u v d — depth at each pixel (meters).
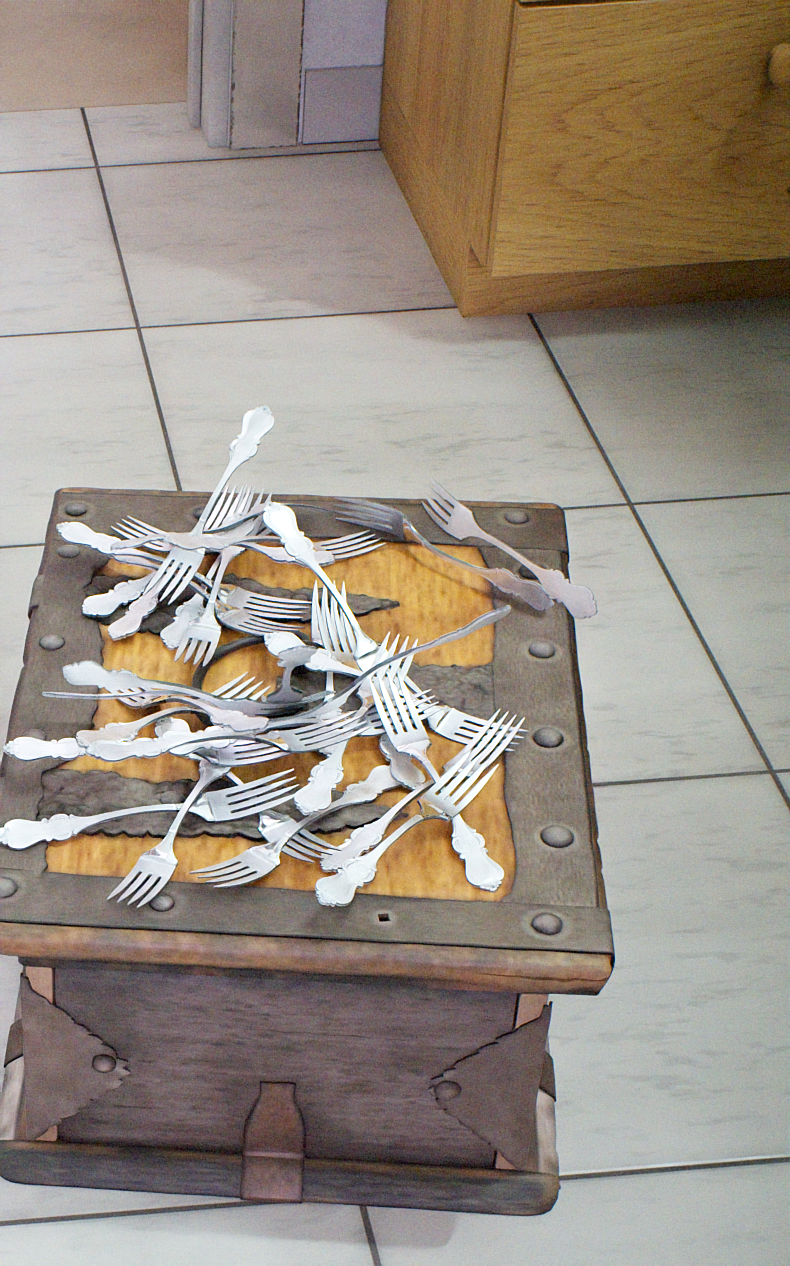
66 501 1.517
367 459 1.898
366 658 1.353
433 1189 1.290
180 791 1.283
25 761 1.275
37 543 1.817
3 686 1.675
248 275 2.151
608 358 2.014
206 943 1.193
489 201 1.955
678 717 1.625
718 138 1.912
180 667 1.376
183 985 1.231
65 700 1.352
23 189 2.304
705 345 2.026
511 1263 1.261
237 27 2.277
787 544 1.786
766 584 1.746
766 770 1.577
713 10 1.842
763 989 1.417
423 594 1.427
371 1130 1.286
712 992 1.416
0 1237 1.285
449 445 1.911
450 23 2.038
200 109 2.392
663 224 1.958
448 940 1.188
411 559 1.456
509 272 1.975
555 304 2.076
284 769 1.300
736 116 1.901
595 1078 1.364
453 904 1.208
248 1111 1.287
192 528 1.488
